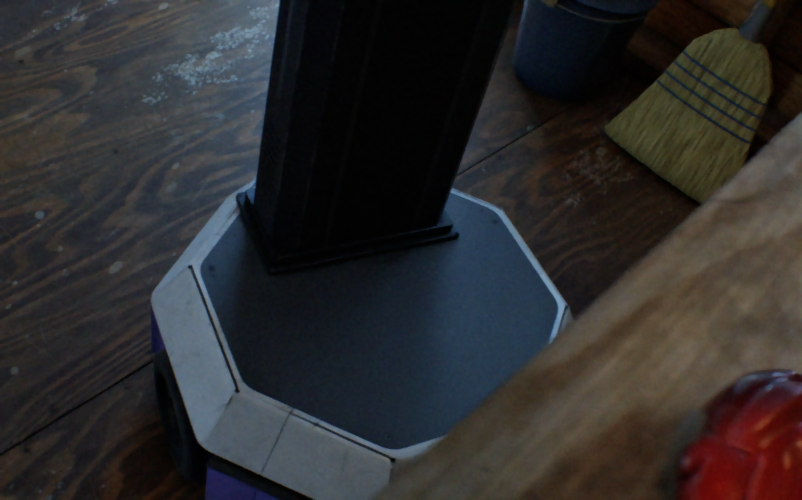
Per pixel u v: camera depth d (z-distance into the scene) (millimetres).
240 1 1765
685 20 1907
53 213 1276
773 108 1850
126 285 1216
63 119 1418
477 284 1015
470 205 1106
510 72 1794
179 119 1478
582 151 1659
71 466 1016
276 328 910
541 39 1670
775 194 320
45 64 1504
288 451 851
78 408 1070
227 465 871
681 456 214
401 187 953
